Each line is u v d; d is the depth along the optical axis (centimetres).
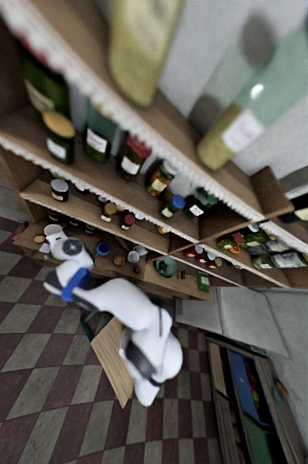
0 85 42.8
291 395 162.0
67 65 26.9
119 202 55.9
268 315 179.2
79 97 50.2
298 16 35.4
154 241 92.2
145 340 41.0
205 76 41.2
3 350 119.5
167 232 102.5
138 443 140.4
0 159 50.3
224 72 40.4
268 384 157.8
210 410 181.4
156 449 145.5
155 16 23.8
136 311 40.0
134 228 87.9
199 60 39.5
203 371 193.8
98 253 99.0
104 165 58.2
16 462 111.5
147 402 56.0
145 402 56.1
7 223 148.9
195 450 161.2
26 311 130.9
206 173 38.4
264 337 158.1
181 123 43.4
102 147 50.8
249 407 160.0
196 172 38.0
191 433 163.7
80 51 27.4
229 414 171.3
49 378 124.9
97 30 34.0
